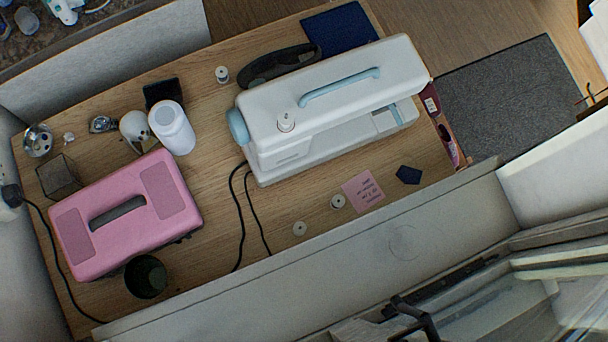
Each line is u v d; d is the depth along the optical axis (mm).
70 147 1167
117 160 1165
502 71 2048
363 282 890
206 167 1169
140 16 1112
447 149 1565
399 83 933
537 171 790
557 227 710
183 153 1109
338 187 1170
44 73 1131
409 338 507
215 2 2069
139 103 1193
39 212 1104
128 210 987
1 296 842
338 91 926
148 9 1098
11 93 1130
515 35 2096
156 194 1010
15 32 1052
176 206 1007
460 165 1611
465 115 2002
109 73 1292
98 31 1083
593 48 2079
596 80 2076
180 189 1017
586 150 638
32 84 1146
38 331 937
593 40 2054
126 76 1352
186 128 1011
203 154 1174
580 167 667
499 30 2097
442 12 2100
